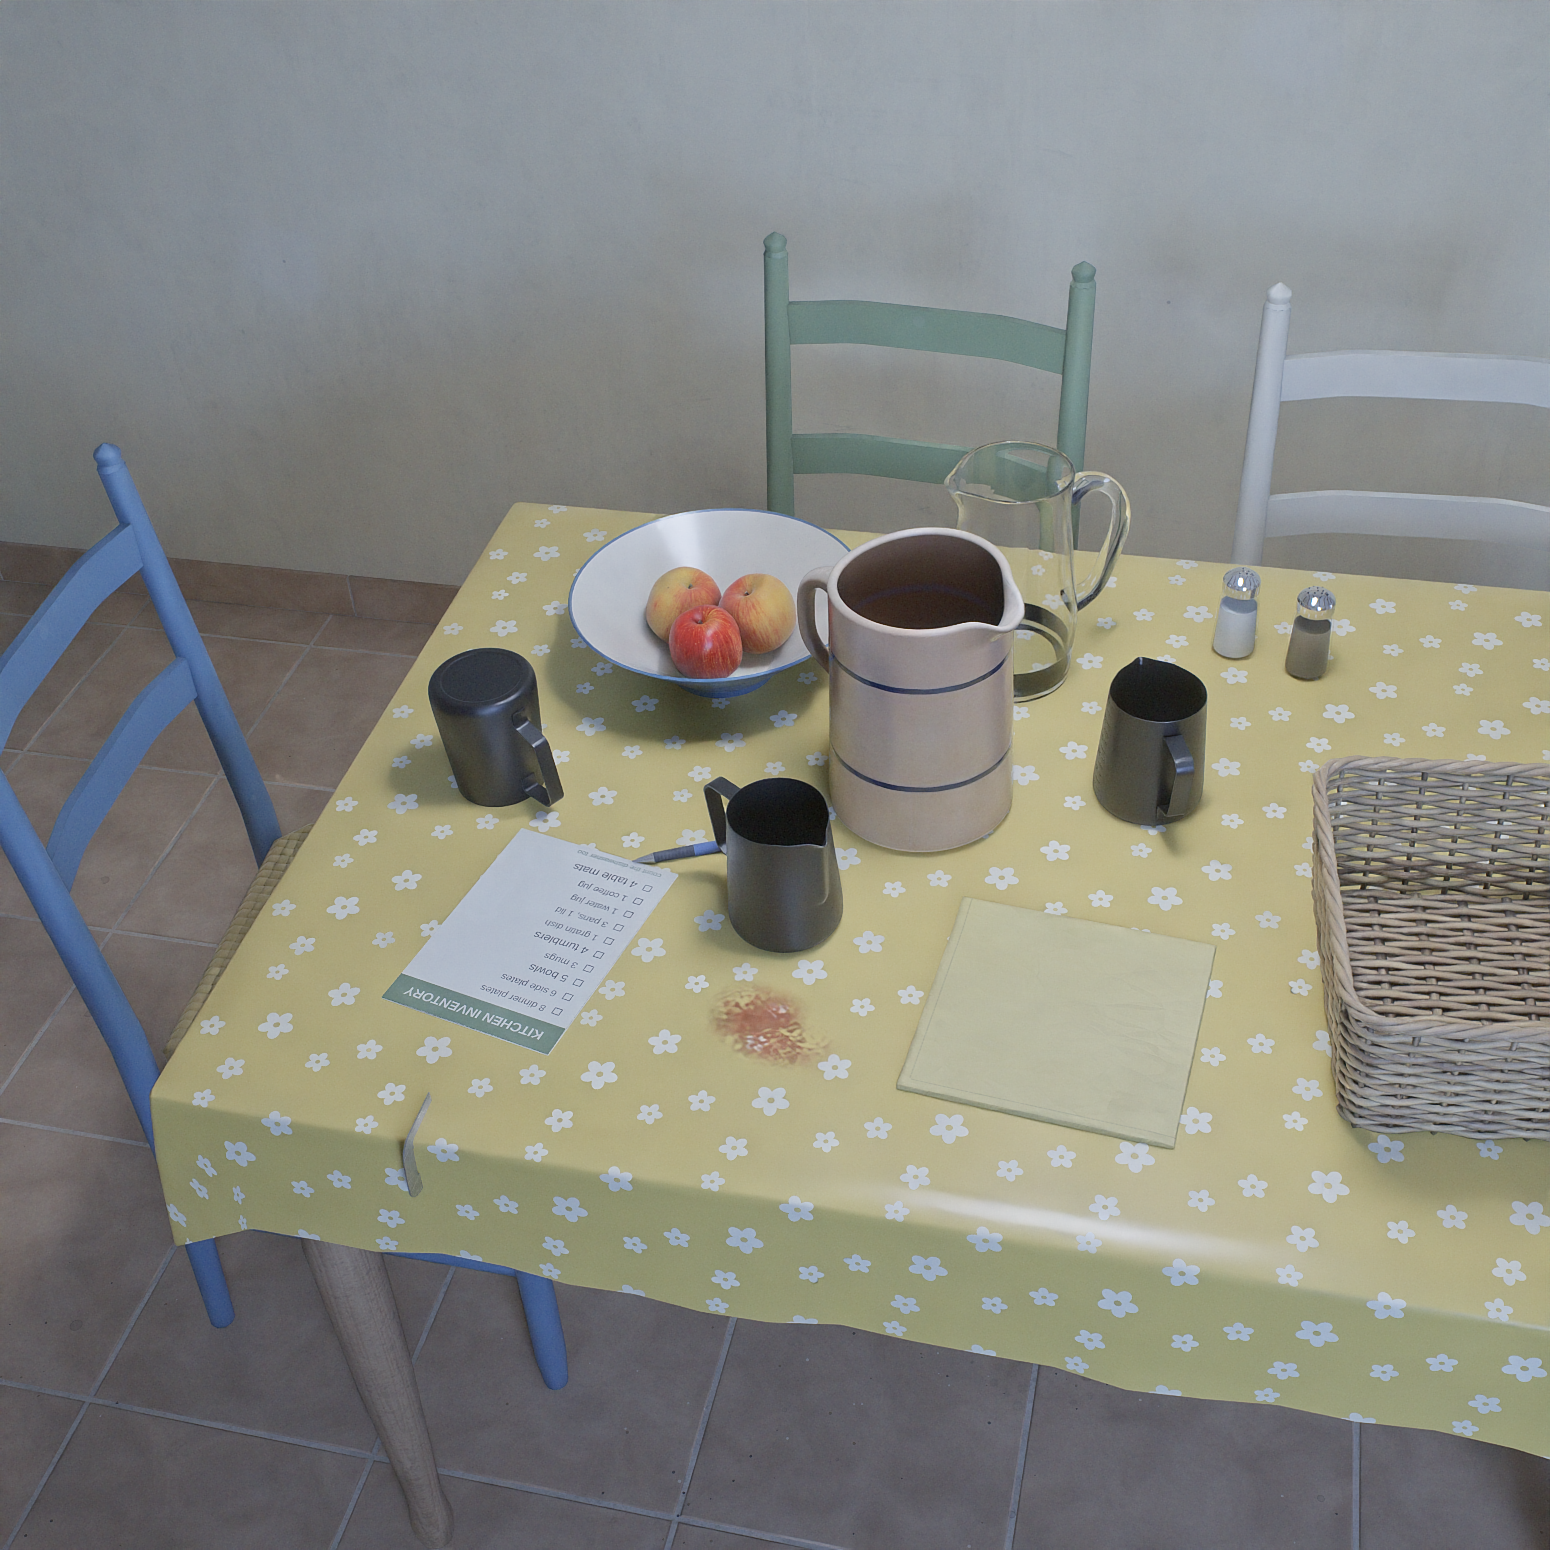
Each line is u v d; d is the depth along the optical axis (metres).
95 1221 2.246
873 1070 1.387
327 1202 1.423
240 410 2.952
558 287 2.678
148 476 3.083
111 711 3.002
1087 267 1.970
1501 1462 1.924
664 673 1.711
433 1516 1.875
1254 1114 1.338
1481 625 1.755
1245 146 2.326
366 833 1.615
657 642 1.764
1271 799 1.588
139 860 2.730
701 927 1.508
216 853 2.732
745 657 1.762
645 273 2.632
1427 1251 1.245
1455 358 1.934
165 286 2.834
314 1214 1.437
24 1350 2.116
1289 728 1.657
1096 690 1.711
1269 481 2.031
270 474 3.020
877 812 1.539
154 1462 2.003
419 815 1.629
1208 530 2.686
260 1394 2.058
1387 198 2.326
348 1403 2.044
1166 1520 1.896
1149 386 2.564
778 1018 1.429
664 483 2.853
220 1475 1.987
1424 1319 1.219
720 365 2.699
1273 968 1.442
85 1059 2.442
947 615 1.567
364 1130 1.369
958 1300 1.320
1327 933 1.349
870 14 2.329
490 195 2.610
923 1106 1.359
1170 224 2.411
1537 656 1.715
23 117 2.704
